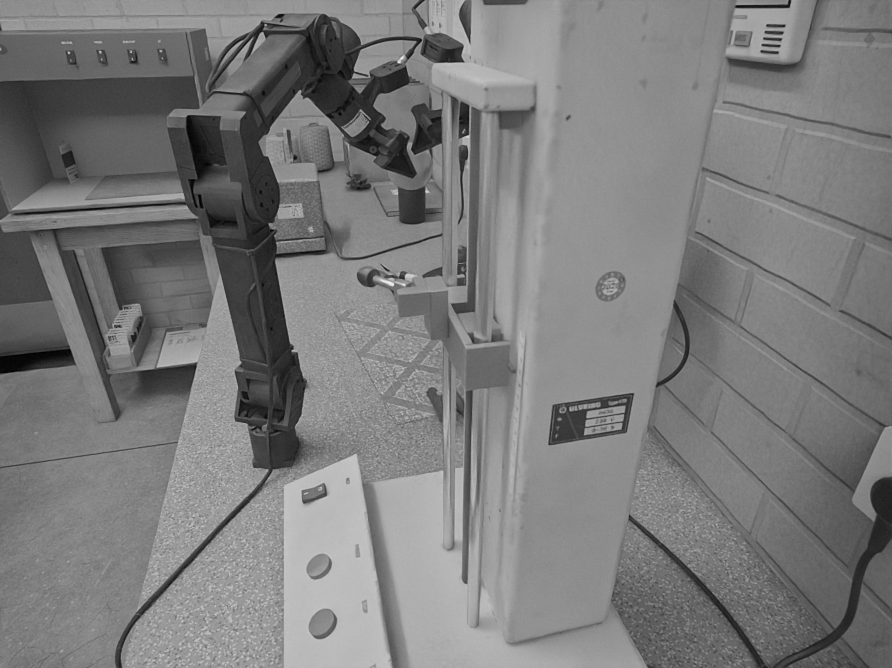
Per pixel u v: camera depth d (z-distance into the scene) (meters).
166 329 2.603
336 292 1.290
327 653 0.477
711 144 0.674
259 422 0.772
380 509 0.650
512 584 0.471
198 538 0.692
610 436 0.414
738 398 0.678
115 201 1.971
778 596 0.619
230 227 0.647
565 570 0.475
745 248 0.640
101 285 2.479
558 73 0.288
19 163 1.986
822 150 0.531
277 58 0.669
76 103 2.149
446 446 0.536
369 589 0.512
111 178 2.224
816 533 0.589
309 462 0.807
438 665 0.496
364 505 0.596
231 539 0.690
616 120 0.305
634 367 0.389
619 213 0.331
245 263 0.664
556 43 0.282
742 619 0.596
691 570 0.649
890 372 0.492
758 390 0.645
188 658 0.564
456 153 0.411
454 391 0.508
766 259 0.612
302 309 1.218
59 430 2.304
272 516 0.721
